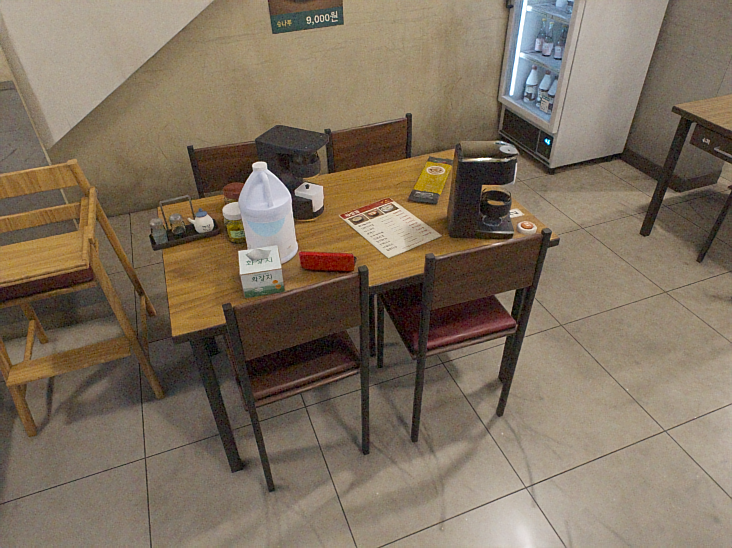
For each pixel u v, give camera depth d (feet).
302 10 9.589
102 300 8.036
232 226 5.438
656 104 10.726
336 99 10.811
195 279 5.110
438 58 11.098
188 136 10.167
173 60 9.310
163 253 5.461
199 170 6.569
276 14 9.471
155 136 9.946
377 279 5.041
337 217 5.920
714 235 8.559
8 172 6.542
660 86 10.540
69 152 9.567
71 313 7.986
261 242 5.066
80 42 6.156
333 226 5.779
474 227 5.442
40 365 6.110
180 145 10.211
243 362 4.490
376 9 10.060
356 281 4.469
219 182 6.734
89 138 9.552
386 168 6.811
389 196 6.254
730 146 7.532
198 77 9.619
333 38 10.083
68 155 9.590
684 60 9.926
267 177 4.780
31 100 6.315
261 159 5.559
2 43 5.898
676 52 10.040
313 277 5.089
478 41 11.202
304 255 4.962
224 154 6.533
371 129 6.894
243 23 9.371
